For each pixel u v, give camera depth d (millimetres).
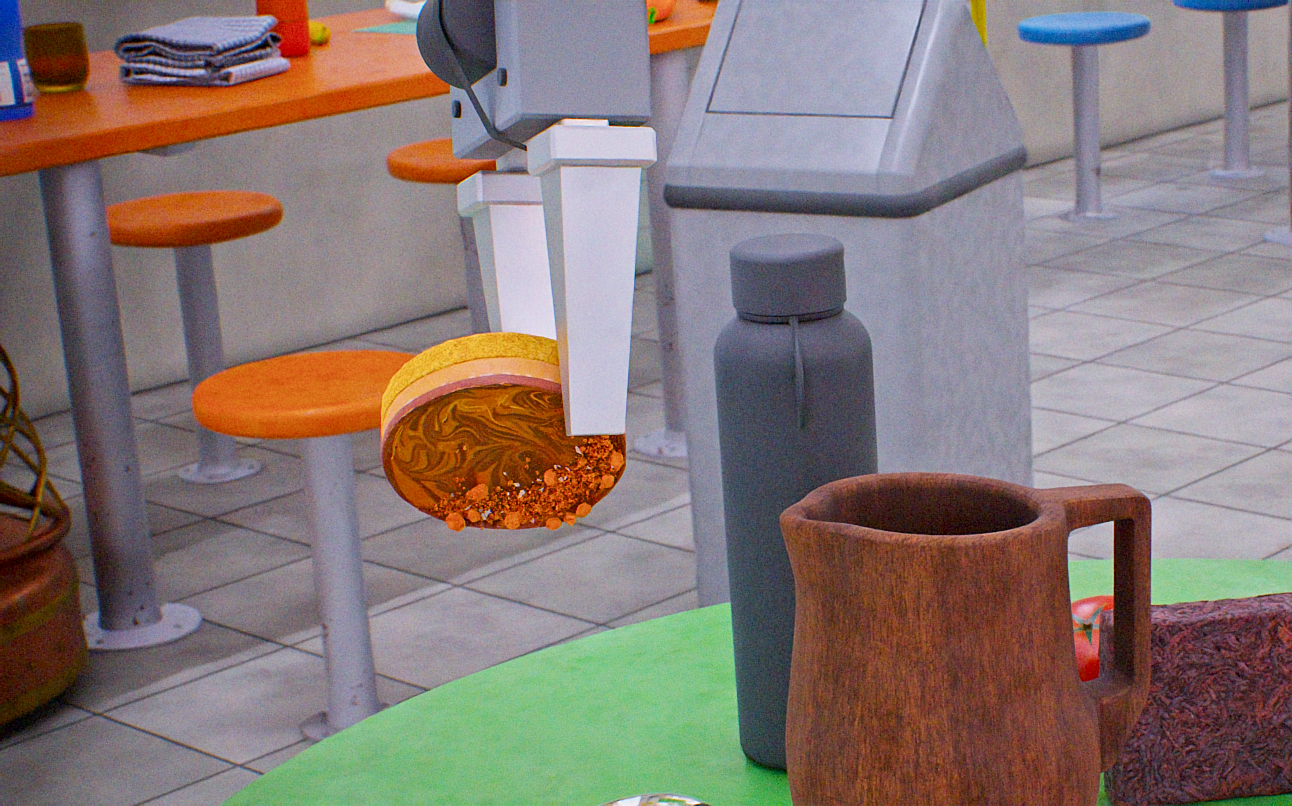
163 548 4219
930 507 1166
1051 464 4425
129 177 5069
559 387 879
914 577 1073
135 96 3597
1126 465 4400
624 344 875
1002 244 3617
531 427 894
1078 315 5401
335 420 3211
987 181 3545
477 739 1371
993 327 3613
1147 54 7248
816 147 3409
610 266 869
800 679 1116
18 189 4902
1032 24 6178
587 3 878
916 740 1084
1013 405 3695
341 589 3390
